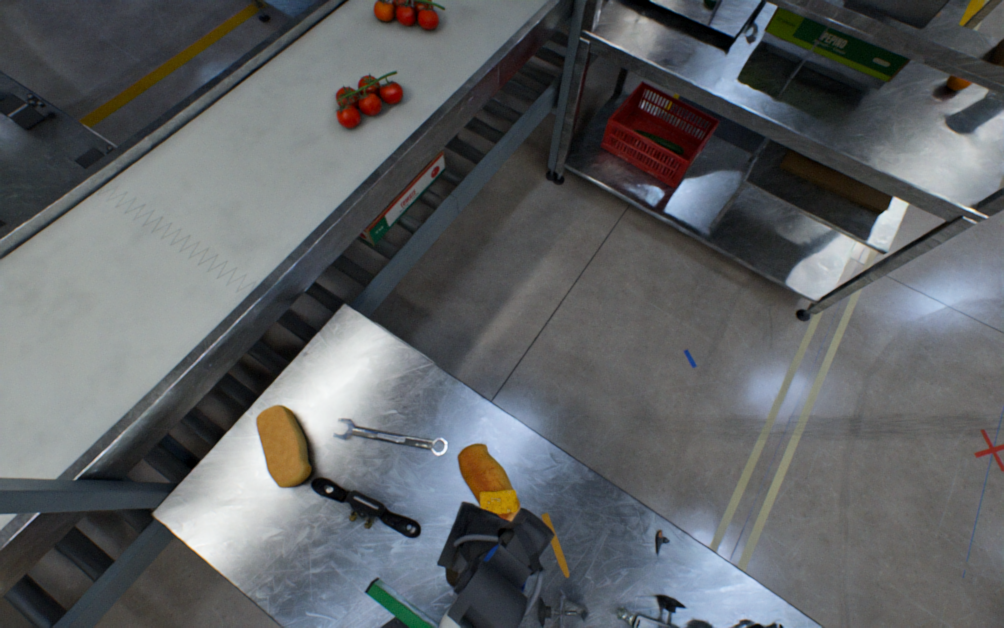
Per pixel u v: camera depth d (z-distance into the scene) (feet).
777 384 6.318
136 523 3.933
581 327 6.534
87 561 3.819
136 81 7.975
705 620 2.974
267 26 8.630
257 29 8.588
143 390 3.068
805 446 6.008
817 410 6.199
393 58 4.341
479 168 5.425
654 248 7.081
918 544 5.615
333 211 3.546
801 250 6.590
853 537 5.612
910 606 5.363
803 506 5.723
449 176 5.474
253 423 3.328
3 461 2.877
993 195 4.196
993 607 5.402
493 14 4.631
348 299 6.564
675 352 6.442
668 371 6.332
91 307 3.278
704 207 6.815
